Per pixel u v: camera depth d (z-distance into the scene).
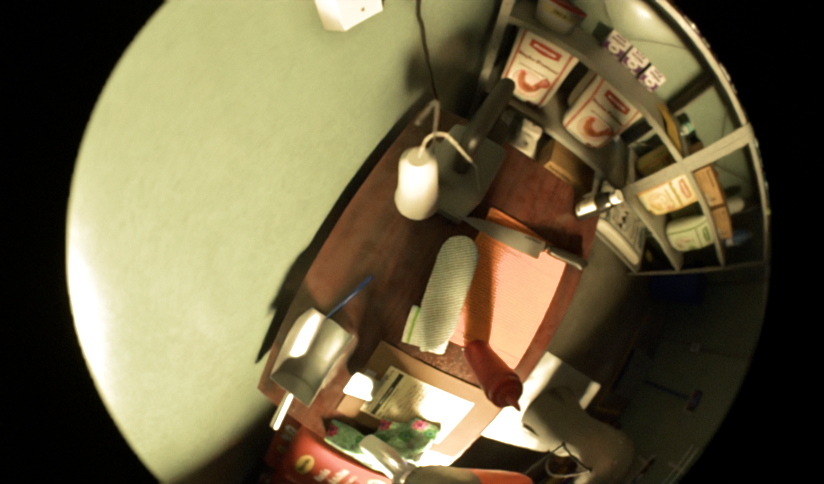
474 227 0.416
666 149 0.459
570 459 0.829
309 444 0.486
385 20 0.203
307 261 0.478
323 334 0.387
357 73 0.257
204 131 0.112
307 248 0.448
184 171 0.112
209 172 0.144
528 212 0.420
